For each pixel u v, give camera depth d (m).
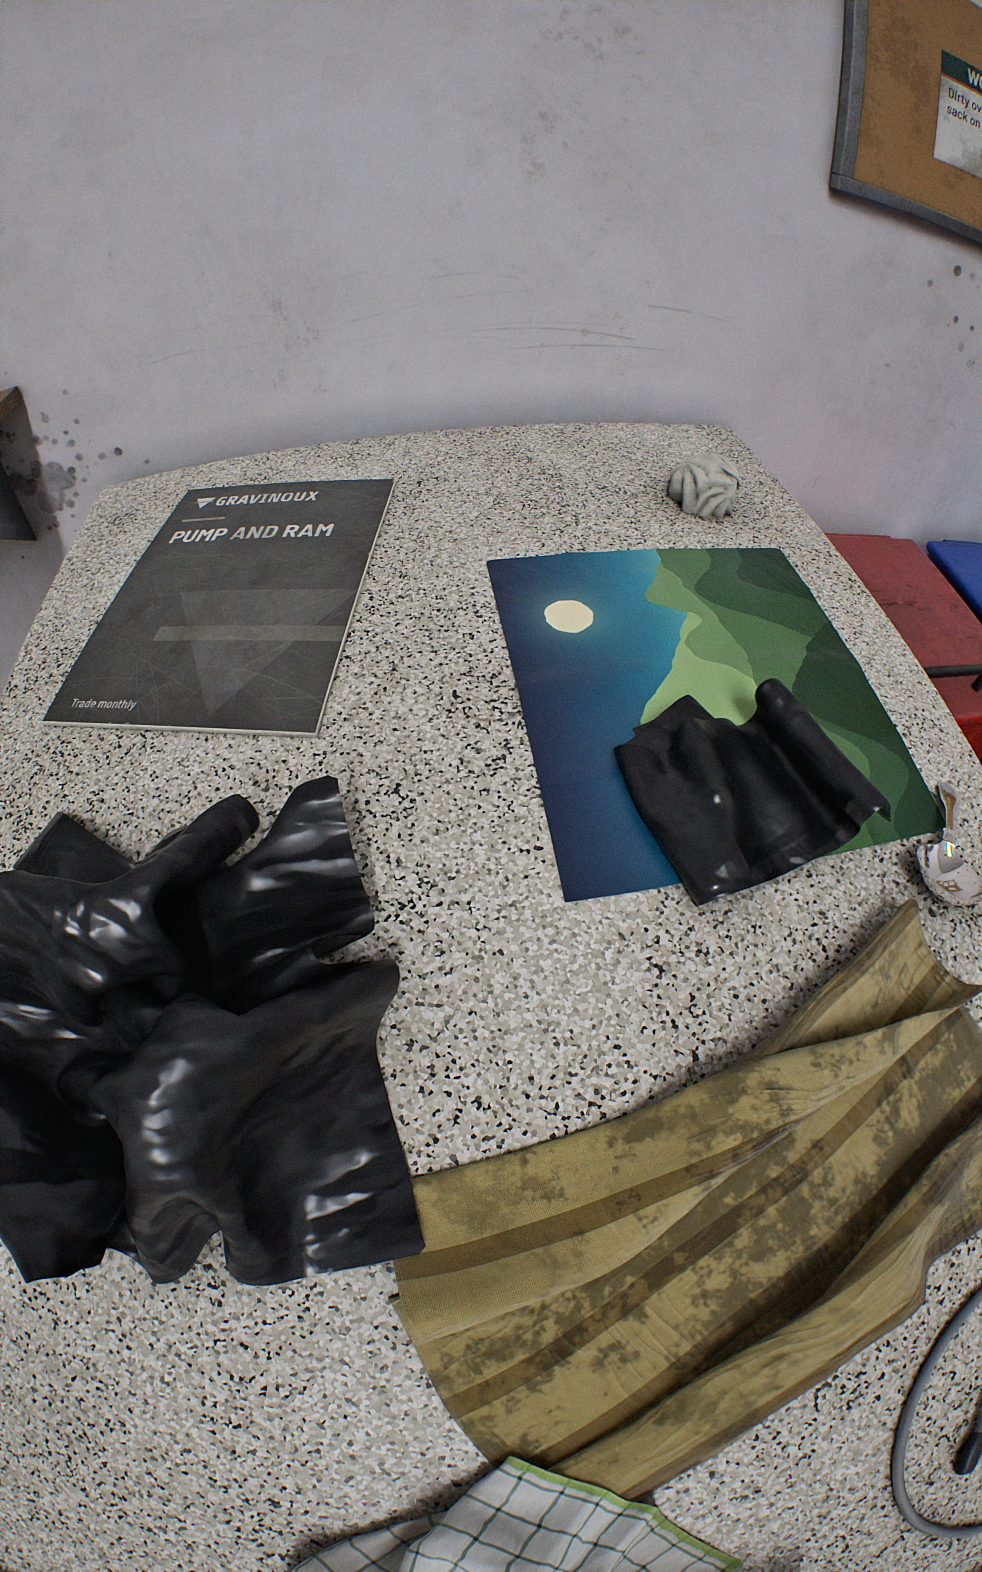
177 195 0.403
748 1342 0.184
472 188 0.443
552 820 0.345
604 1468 0.149
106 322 0.488
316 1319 0.203
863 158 0.372
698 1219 0.222
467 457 0.583
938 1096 0.238
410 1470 0.158
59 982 0.232
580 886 0.321
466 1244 0.220
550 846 0.337
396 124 0.384
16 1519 0.102
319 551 0.491
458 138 0.400
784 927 0.302
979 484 0.724
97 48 0.254
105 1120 0.247
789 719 0.328
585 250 0.499
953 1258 0.187
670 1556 0.116
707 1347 0.186
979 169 0.339
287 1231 0.220
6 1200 0.170
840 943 0.294
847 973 0.264
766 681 0.342
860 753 0.362
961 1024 0.257
